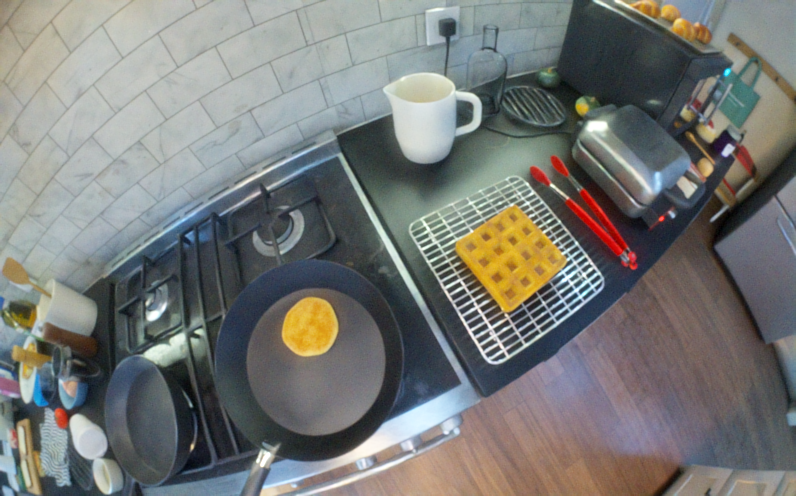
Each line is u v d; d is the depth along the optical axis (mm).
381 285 469
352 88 557
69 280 456
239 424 296
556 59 711
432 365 401
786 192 561
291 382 361
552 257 411
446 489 946
